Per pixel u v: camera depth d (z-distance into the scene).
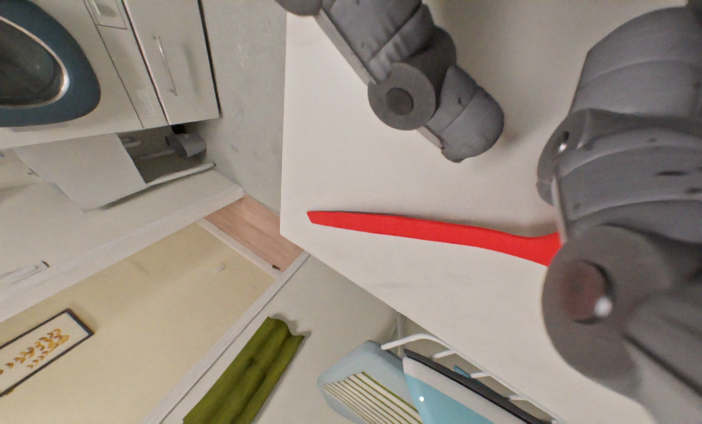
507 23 0.064
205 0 1.062
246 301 2.270
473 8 0.066
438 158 0.096
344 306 1.395
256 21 1.000
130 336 1.789
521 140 0.079
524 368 0.150
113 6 0.838
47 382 1.485
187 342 1.874
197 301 2.129
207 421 0.837
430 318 0.170
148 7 0.917
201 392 0.911
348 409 0.748
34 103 0.772
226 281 2.358
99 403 1.488
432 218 0.116
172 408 0.845
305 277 1.462
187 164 1.926
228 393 0.912
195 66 1.186
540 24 0.062
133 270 2.156
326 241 0.178
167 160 1.884
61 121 0.844
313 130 0.120
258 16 0.982
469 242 0.095
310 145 0.128
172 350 1.806
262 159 1.559
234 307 2.193
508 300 0.123
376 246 0.151
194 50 1.143
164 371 1.700
